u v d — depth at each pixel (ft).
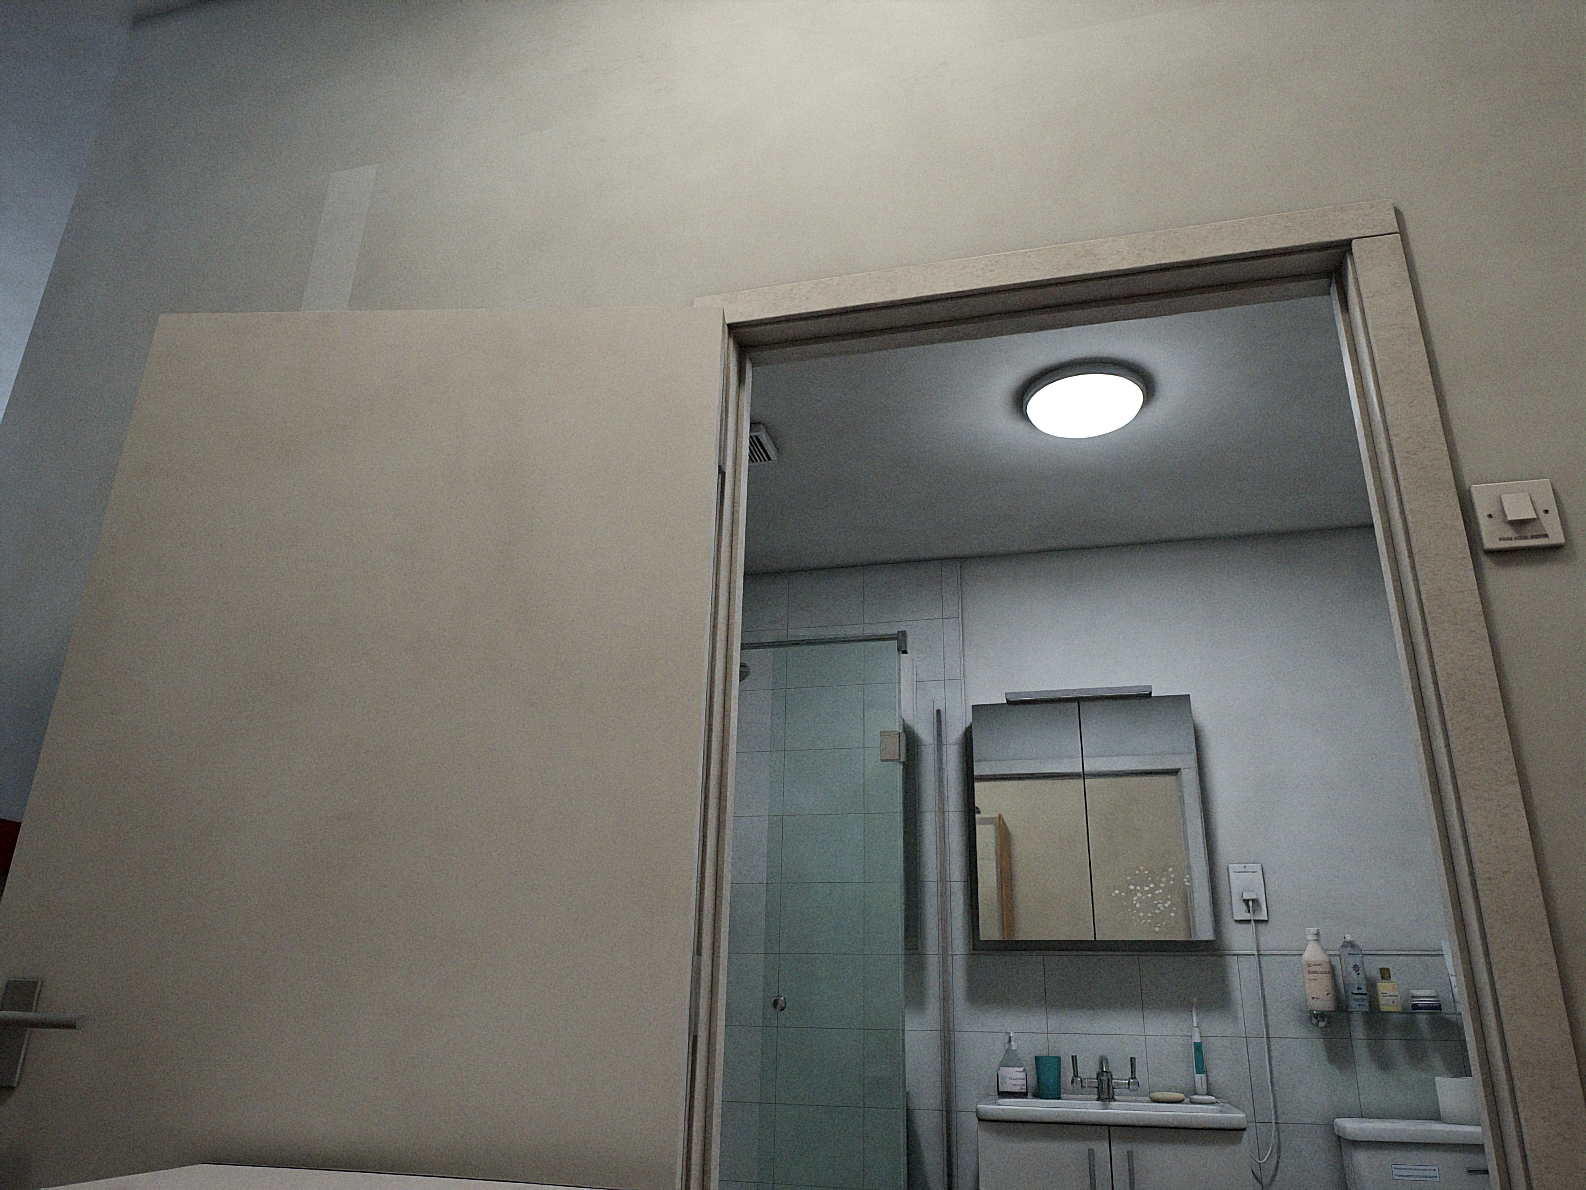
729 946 10.453
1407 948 9.030
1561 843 3.776
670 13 6.424
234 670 4.676
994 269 5.160
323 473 5.005
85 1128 4.042
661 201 5.909
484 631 4.688
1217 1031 9.151
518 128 6.405
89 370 6.627
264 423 5.117
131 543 4.921
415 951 4.222
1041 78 5.548
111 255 6.969
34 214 9.852
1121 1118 7.901
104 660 4.720
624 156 6.101
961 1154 9.315
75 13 7.813
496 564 4.799
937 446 9.089
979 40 5.743
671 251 5.765
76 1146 4.020
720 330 5.185
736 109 6.010
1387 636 9.944
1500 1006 3.634
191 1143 4.008
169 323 5.351
